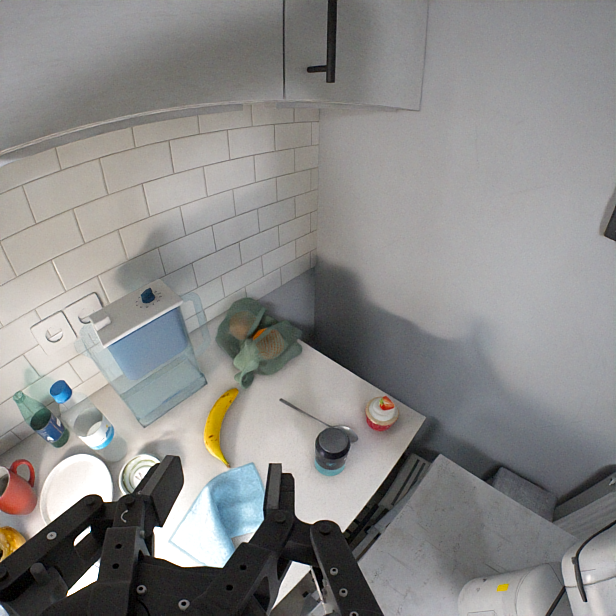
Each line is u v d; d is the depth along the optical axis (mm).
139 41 173
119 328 426
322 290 1170
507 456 889
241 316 717
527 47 372
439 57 500
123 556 65
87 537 86
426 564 357
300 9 264
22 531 306
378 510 1029
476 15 395
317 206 980
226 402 580
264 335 668
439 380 970
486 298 724
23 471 398
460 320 812
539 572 198
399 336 1008
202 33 209
